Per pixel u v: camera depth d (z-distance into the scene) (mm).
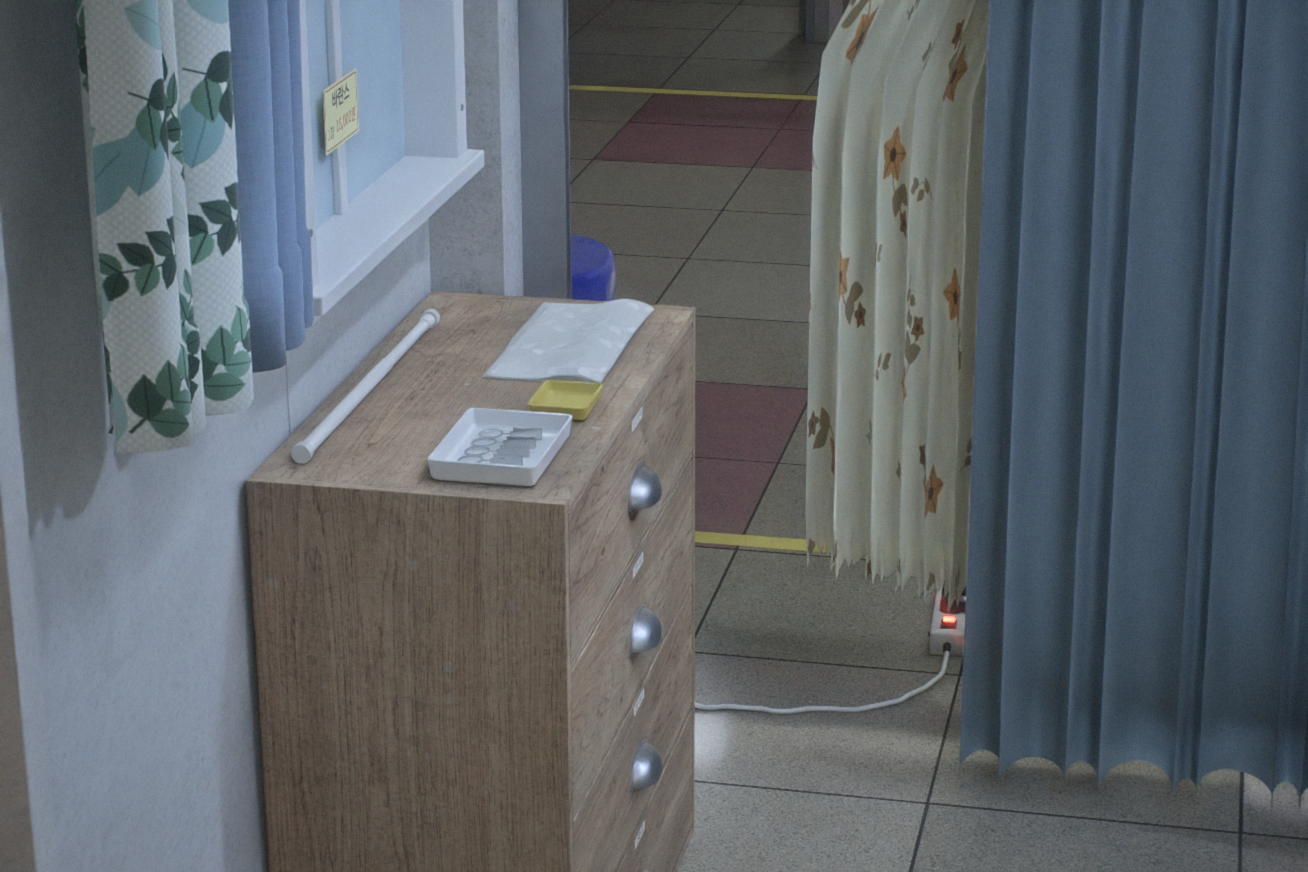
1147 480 3834
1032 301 3759
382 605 2921
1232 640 3886
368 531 2895
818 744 4089
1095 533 3855
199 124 2374
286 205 2604
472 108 3482
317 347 3141
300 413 3098
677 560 3475
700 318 6066
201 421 2430
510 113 3526
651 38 8894
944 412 3997
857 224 3927
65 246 2432
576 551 2904
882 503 4044
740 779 3984
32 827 2422
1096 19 3606
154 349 2344
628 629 3202
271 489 2902
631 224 6793
